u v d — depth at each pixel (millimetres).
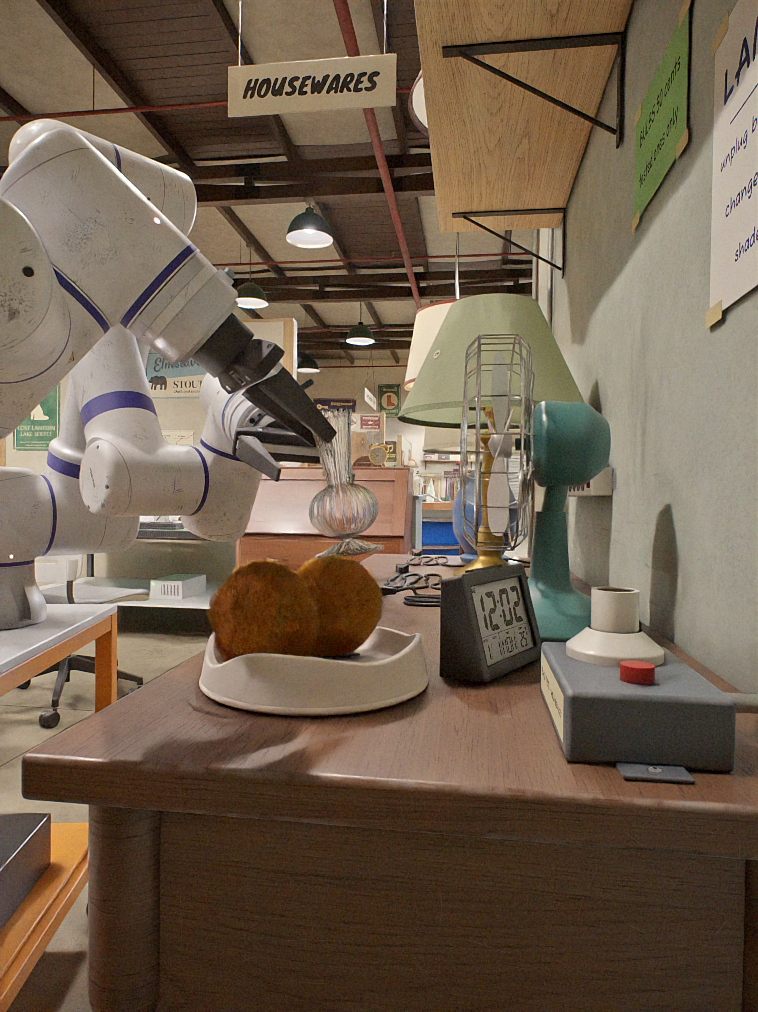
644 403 934
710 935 396
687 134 749
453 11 1045
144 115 6316
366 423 11312
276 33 5315
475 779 385
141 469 843
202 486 909
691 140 749
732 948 394
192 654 3837
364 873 424
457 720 487
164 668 3518
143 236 557
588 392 1379
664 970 400
